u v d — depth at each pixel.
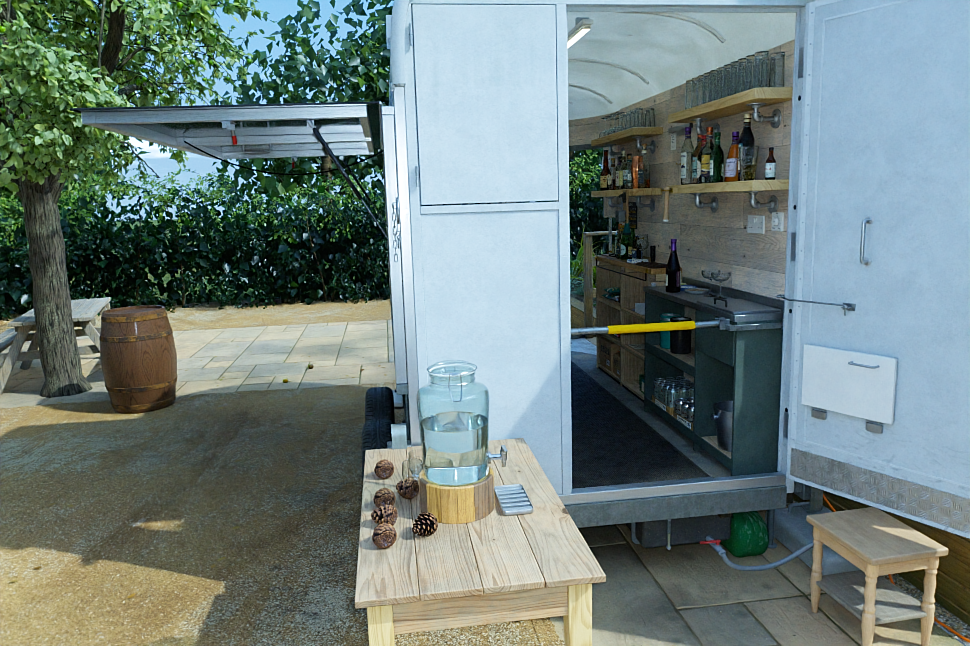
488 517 2.189
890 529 2.757
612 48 4.142
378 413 4.228
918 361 2.575
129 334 6.018
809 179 2.834
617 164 4.944
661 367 4.240
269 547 3.660
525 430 2.935
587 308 6.503
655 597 3.088
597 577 1.832
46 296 6.656
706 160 3.558
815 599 2.917
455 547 2.006
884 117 2.571
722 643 2.756
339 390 6.706
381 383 6.905
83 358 8.570
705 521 3.217
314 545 3.665
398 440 2.819
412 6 2.598
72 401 6.616
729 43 3.489
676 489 3.070
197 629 2.967
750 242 3.410
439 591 1.782
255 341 9.307
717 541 3.132
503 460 2.255
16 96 3.811
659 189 4.440
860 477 2.806
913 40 2.462
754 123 3.315
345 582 3.296
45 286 6.630
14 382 7.446
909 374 2.607
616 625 2.895
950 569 2.890
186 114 2.678
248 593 3.232
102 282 12.604
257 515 4.049
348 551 3.591
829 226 2.790
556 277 2.849
